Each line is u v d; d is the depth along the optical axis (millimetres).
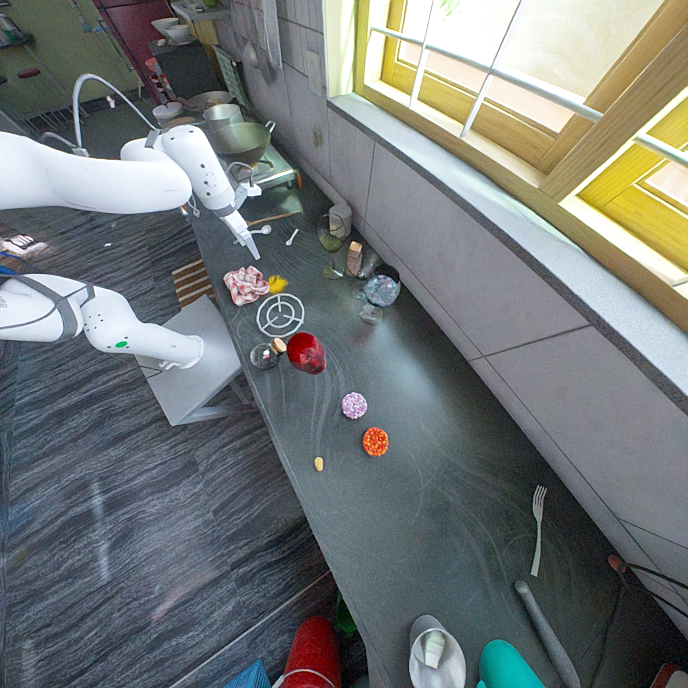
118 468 1098
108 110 3212
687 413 216
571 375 329
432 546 409
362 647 786
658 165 239
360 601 371
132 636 810
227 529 997
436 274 524
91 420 1202
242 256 741
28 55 2600
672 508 270
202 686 725
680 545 281
